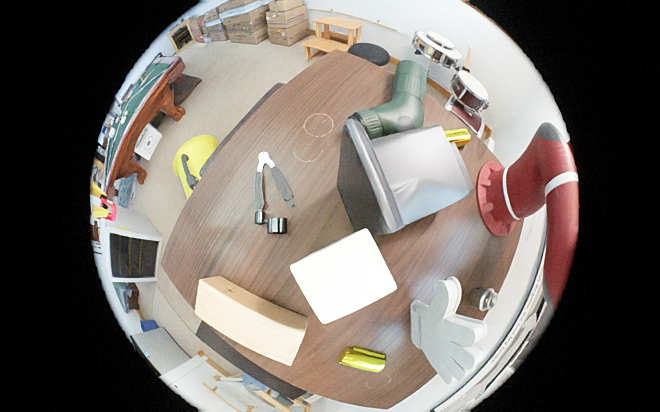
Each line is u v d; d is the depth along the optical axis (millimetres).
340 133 428
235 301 287
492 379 125
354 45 1049
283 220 370
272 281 375
